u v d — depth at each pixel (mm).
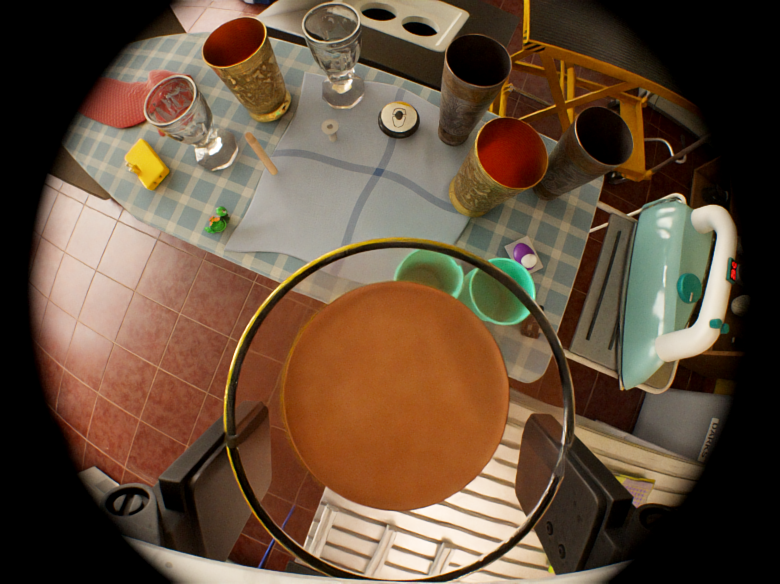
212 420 1254
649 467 575
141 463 1226
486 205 391
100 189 1245
